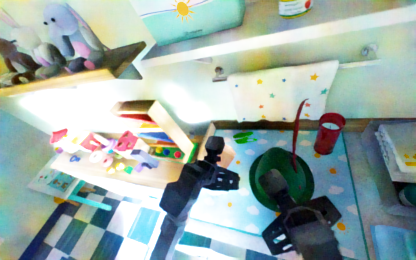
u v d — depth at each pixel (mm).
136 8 377
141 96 897
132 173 1037
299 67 484
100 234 1733
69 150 1353
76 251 1700
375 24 259
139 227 1649
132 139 1035
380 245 448
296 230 226
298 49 507
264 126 800
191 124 1009
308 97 552
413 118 581
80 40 553
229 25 371
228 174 458
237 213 609
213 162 419
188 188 330
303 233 213
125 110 739
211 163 421
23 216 1764
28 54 771
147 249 1500
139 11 381
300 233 214
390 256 426
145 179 977
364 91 567
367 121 627
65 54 524
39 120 1623
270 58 551
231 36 353
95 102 1070
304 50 505
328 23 273
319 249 201
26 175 1780
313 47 492
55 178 1672
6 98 1370
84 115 1275
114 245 1616
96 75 520
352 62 440
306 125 724
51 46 668
